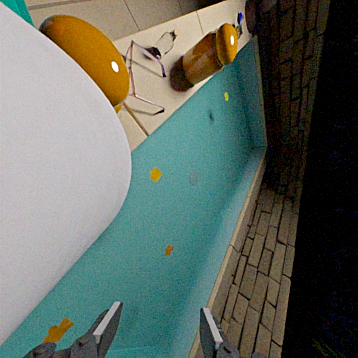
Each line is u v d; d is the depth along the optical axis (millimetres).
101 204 66
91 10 675
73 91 55
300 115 1896
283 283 1317
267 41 1525
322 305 3000
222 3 669
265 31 1477
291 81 1714
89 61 150
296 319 27516
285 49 1496
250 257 1608
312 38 1349
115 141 86
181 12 1102
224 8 687
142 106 410
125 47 356
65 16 141
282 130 2185
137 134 407
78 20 147
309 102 1729
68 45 139
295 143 2233
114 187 82
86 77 85
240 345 1204
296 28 1352
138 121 407
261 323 1229
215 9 631
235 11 774
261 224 1800
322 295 3194
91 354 65
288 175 2101
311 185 4098
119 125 104
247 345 1183
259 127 1661
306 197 4423
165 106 474
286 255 1447
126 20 800
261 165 1652
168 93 478
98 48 155
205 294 1031
